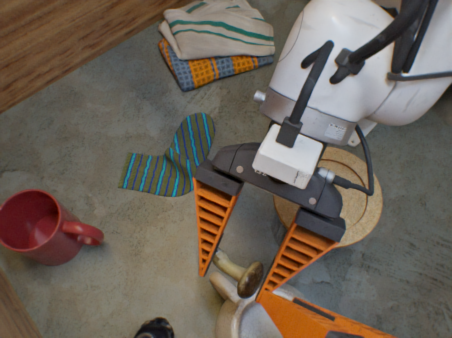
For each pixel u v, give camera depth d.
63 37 0.668
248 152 0.352
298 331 0.286
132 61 0.741
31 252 0.524
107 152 0.673
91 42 0.712
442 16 0.292
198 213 0.385
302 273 0.597
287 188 0.351
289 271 0.387
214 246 0.392
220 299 0.584
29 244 0.614
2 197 0.646
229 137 0.682
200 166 0.372
